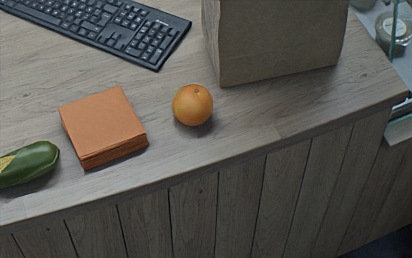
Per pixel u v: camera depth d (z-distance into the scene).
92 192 1.099
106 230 1.236
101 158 1.127
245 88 1.197
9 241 1.184
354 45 1.219
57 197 1.103
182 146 1.133
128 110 1.161
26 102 1.263
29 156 1.100
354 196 1.450
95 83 1.267
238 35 1.107
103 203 1.105
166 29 1.310
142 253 1.348
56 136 1.195
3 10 1.457
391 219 1.655
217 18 1.095
